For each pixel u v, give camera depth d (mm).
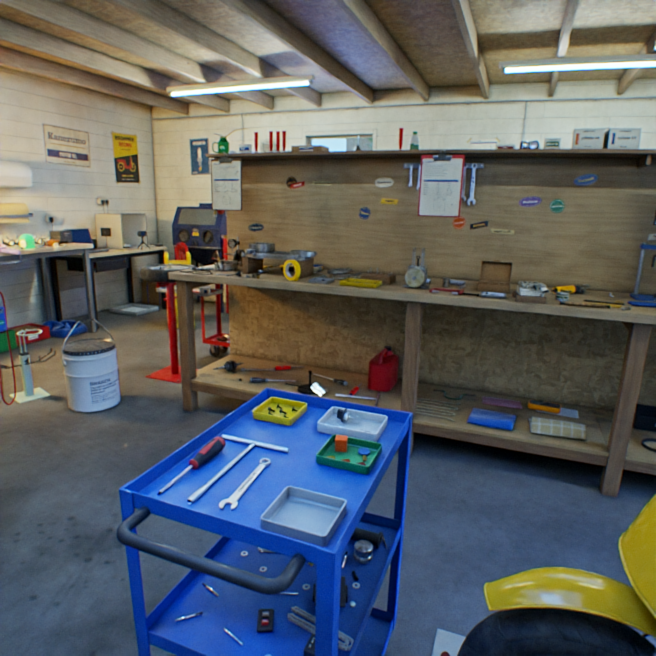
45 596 1590
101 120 5531
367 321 3147
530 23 3157
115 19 3254
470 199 2724
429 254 2905
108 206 5790
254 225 3291
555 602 814
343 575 1135
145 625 924
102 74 4689
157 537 1911
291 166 3100
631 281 2541
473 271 2833
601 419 2589
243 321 3496
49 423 2866
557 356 2765
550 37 3396
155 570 1734
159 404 3193
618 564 1806
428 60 4067
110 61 4104
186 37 3219
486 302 2238
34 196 4866
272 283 2627
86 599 1588
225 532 790
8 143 4538
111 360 3081
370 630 1351
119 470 2386
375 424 1212
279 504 865
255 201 3249
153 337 4784
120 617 1523
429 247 2896
